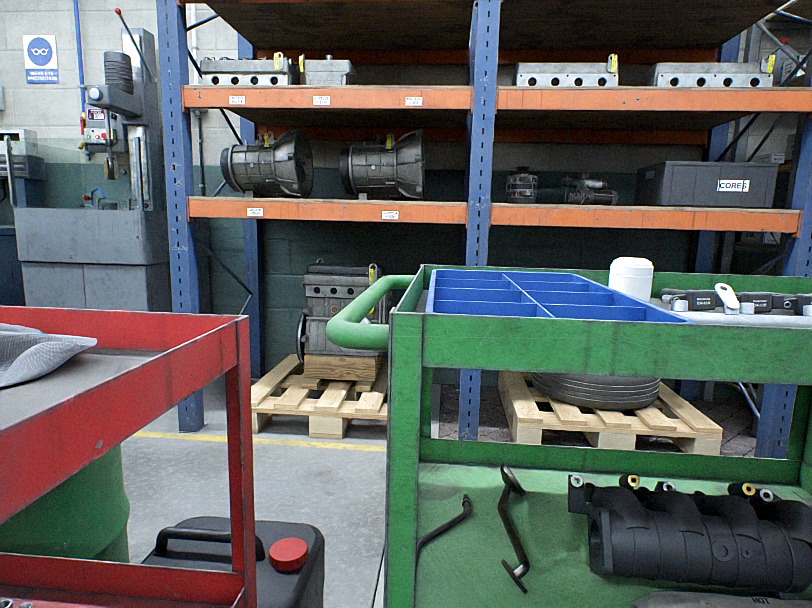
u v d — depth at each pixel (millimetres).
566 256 2762
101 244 2275
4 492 262
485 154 1900
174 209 2040
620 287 834
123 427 358
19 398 428
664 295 805
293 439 2160
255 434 2199
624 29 2270
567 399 2224
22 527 737
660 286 899
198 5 2711
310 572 845
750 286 886
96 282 2321
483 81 1858
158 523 1552
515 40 2442
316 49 2645
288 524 958
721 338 427
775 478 939
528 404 2234
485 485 904
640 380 2155
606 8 2054
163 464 1917
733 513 651
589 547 701
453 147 2718
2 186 2956
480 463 984
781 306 748
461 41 2474
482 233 1949
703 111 1826
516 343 443
